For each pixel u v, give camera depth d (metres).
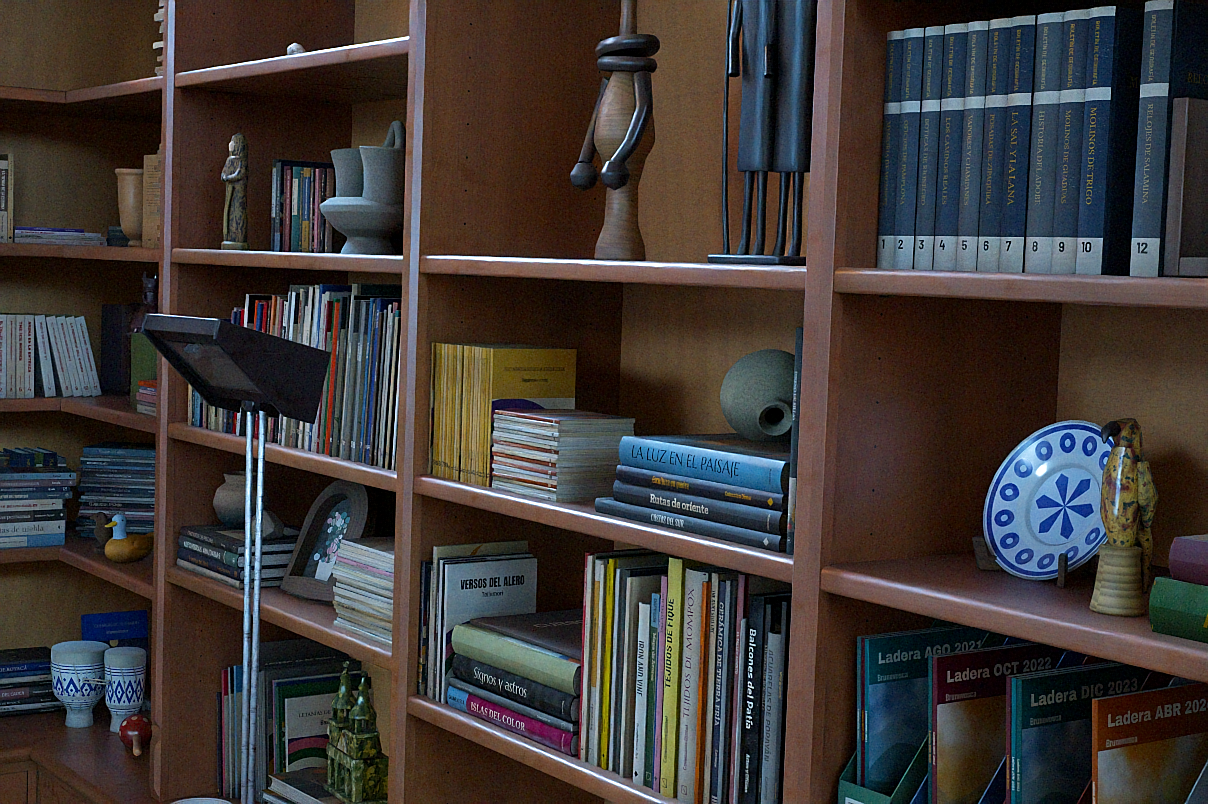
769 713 2.183
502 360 2.689
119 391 4.334
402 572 2.830
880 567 2.082
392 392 2.910
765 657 2.197
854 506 2.106
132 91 3.717
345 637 3.009
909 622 2.171
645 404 2.977
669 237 2.921
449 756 2.901
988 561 2.076
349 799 3.293
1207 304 1.655
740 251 2.377
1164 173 1.774
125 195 3.890
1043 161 1.890
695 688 2.302
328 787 3.367
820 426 2.065
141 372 3.894
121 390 4.326
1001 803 1.972
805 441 2.078
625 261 2.375
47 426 4.456
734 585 2.248
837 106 2.038
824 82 2.045
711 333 2.838
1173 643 1.699
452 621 2.793
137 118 4.409
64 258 4.447
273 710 3.642
